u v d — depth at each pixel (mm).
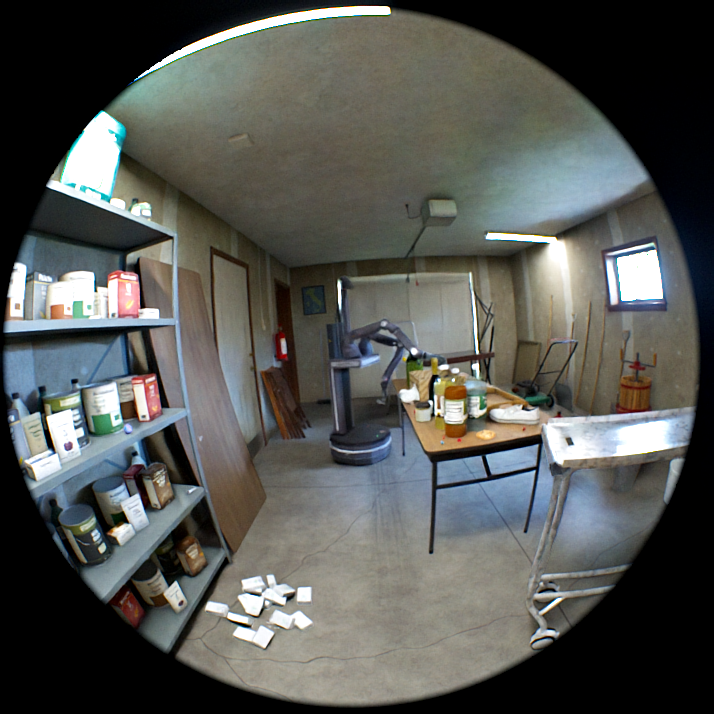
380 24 627
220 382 2108
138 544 822
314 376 5618
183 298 1826
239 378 2970
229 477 1829
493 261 5269
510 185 2174
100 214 801
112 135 731
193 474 1471
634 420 717
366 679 670
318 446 3412
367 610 1091
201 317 2035
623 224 2078
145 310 1102
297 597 1194
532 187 2140
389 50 791
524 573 1111
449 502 1997
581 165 1530
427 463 2710
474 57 766
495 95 1024
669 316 1652
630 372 2329
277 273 4640
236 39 616
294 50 758
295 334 5560
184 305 1825
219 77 825
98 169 699
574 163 1534
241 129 1297
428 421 1656
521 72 784
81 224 801
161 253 1682
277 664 741
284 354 4215
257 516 1994
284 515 2017
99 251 1095
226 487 1748
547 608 672
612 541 1032
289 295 5362
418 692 569
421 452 2981
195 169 1603
